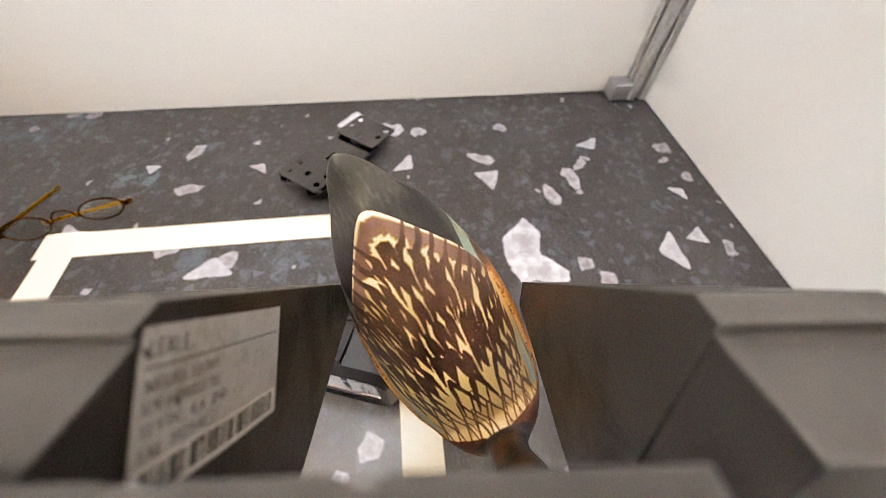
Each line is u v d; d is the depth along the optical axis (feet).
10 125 1.579
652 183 1.515
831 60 1.066
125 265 1.187
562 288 0.299
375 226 0.309
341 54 1.595
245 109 1.711
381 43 1.579
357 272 0.335
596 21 1.626
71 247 1.219
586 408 0.252
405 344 0.348
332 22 1.486
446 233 0.365
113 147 1.521
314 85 1.692
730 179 1.430
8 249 1.206
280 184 1.430
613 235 1.341
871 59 0.976
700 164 1.569
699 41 1.521
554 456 0.909
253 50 1.533
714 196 1.483
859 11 0.992
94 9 1.344
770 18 1.228
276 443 0.239
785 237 1.239
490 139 1.648
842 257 1.079
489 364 0.378
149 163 1.472
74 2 1.319
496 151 1.599
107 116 1.642
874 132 0.982
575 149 1.628
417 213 0.356
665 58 1.711
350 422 0.937
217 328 0.174
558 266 1.250
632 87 1.829
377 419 0.944
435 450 0.906
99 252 1.212
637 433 0.188
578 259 1.270
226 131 1.611
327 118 1.694
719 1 1.413
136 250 1.222
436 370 0.360
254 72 1.607
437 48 1.629
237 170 1.468
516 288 1.192
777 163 1.245
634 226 1.371
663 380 0.166
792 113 1.184
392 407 0.962
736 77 1.369
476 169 1.525
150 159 1.486
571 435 0.281
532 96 1.870
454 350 0.355
